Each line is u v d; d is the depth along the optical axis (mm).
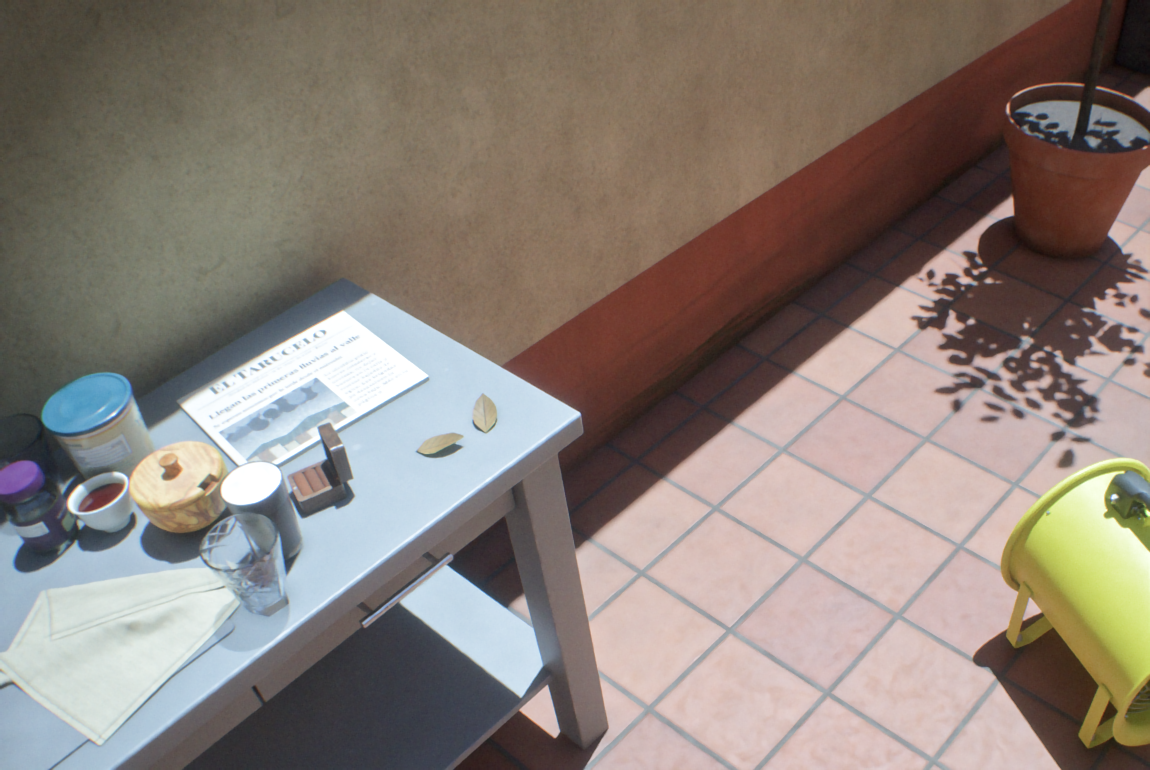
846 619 2254
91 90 1307
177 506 1278
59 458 1455
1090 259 3130
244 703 1315
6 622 1254
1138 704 1993
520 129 1927
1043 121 3001
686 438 2632
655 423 2670
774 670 2172
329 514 1369
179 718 1168
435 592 2036
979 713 2094
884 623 2245
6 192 1283
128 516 1348
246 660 1217
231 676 1204
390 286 1871
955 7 2915
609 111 2081
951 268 3100
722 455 2590
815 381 2767
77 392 1357
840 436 2627
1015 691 2126
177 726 1171
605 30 1965
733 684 2151
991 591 2297
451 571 2070
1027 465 2551
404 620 1992
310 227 1682
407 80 1686
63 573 1306
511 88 1862
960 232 3229
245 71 1463
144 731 1153
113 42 1298
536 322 2218
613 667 2184
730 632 2237
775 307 2943
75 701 1175
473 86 1796
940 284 3047
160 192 1453
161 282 1522
